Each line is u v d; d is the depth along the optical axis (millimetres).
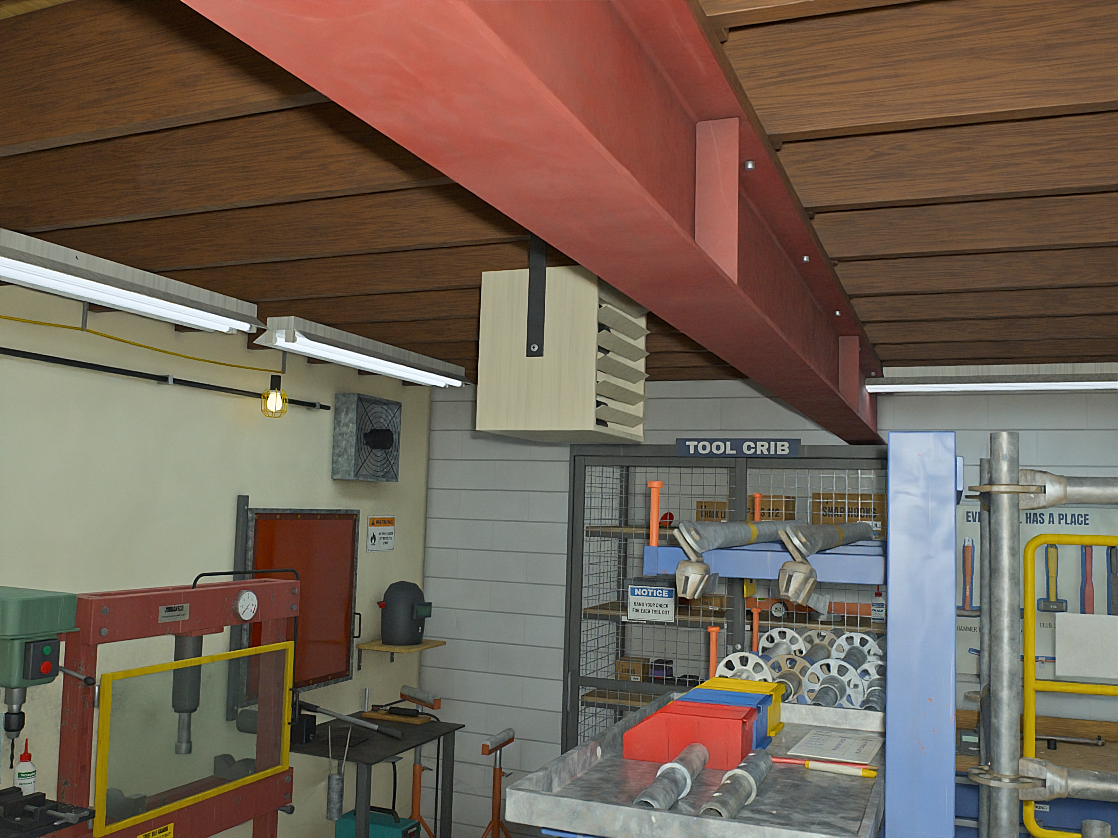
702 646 4724
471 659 5174
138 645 3451
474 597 5203
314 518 4344
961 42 1461
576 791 1313
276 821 3539
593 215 982
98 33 1637
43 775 3067
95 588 3278
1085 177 1748
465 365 4538
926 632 1134
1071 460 4199
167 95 1561
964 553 4265
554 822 1165
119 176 2144
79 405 3225
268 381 4134
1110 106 1395
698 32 1133
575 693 4188
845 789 1351
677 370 4582
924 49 1481
